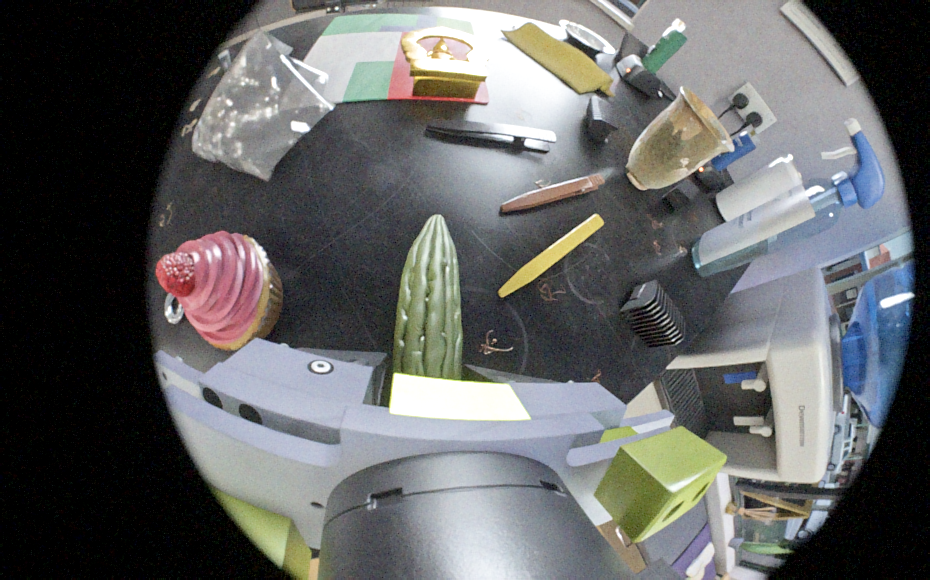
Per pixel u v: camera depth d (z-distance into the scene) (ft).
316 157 0.473
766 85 1.072
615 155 0.927
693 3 1.127
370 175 0.524
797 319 0.804
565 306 0.630
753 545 1.659
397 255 0.505
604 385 0.608
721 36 1.139
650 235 0.857
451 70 0.585
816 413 0.587
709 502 2.431
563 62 1.035
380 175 0.535
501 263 0.596
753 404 1.176
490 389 0.187
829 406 0.556
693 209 1.081
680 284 0.854
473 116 0.702
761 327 0.994
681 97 0.573
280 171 0.422
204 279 0.174
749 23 0.883
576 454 0.174
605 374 0.619
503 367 0.526
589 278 0.686
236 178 0.357
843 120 0.667
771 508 1.615
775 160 0.862
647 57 1.174
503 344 0.542
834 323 0.751
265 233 0.381
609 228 0.776
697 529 1.944
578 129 0.886
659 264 0.831
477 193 0.626
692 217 1.049
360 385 0.183
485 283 0.567
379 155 0.546
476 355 0.512
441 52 0.674
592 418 0.230
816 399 0.596
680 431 0.203
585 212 0.754
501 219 0.631
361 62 0.589
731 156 1.052
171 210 0.228
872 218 0.691
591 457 0.173
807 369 0.647
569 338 0.609
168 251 0.217
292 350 0.180
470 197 0.615
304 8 1.638
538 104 0.845
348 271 0.452
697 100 0.650
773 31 0.769
